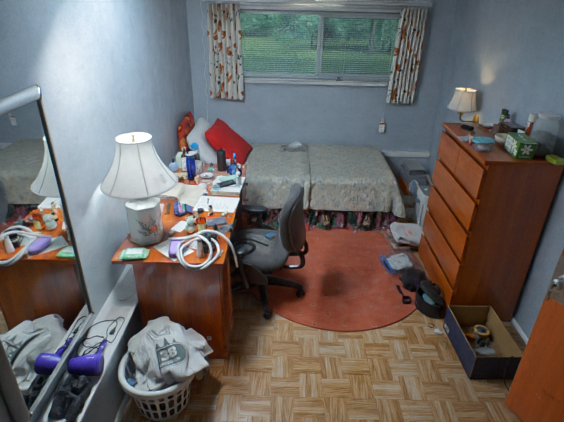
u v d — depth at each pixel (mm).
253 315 3104
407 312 3161
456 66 4298
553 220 2687
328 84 4660
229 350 2803
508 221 2729
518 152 2558
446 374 2668
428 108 4818
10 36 1623
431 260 3429
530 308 2910
